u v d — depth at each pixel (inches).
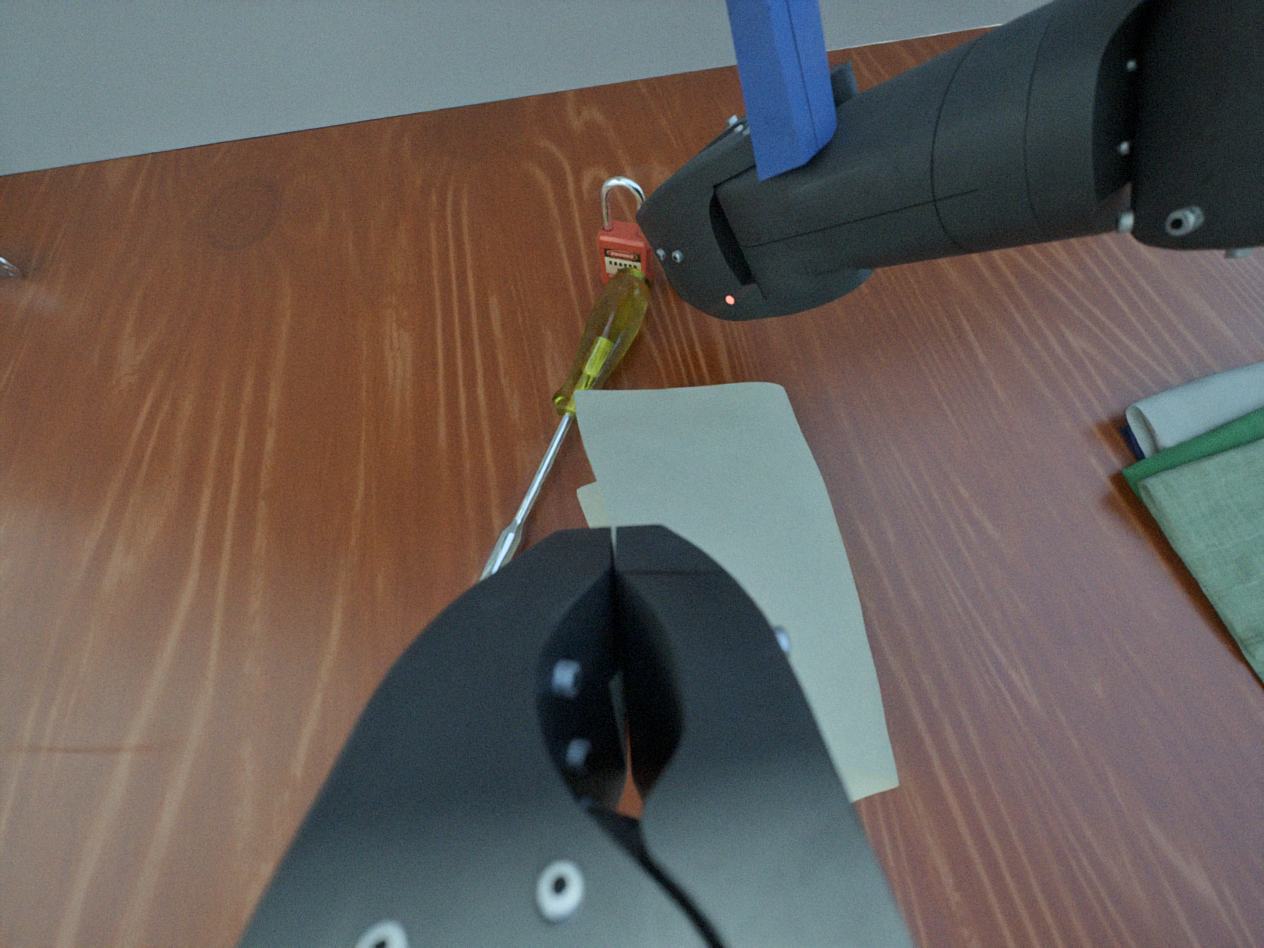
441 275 15.43
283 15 15.55
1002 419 12.94
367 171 17.49
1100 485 12.14
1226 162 4.38
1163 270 14.81
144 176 17.67
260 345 14.50
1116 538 11.61
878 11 18.85
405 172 17.42
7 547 12.18
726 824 2.08
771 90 6.48
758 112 6.83
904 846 9.35
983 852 9.29
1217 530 11.03
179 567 11.87
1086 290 14.58
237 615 11.38
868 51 19.66
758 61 6.31
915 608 11.08
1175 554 11.42
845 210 7.19
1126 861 9.18
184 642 11.17
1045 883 9.08
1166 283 14.61
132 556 12.01
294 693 10.69
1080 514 11.86
